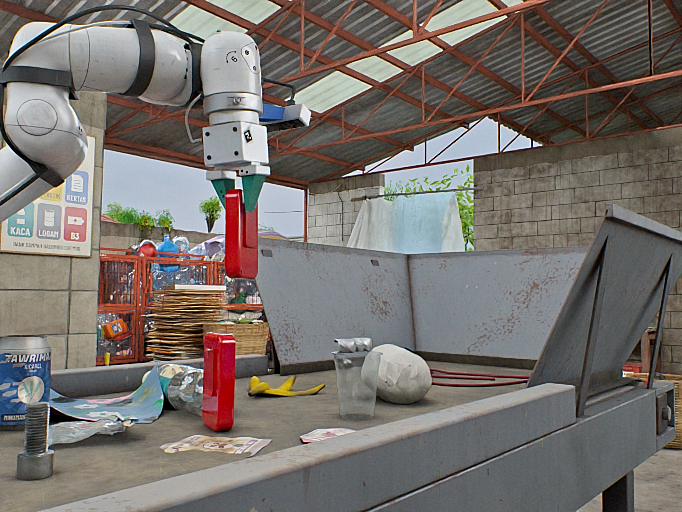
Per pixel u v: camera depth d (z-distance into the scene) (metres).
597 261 0.941
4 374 0.743
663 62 9.065
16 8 5.806
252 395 0.988
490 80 8.838
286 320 1.370
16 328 2.798
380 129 10.044
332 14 6.697
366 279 1.679
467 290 1.701
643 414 1.170
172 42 0.757
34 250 2.859
